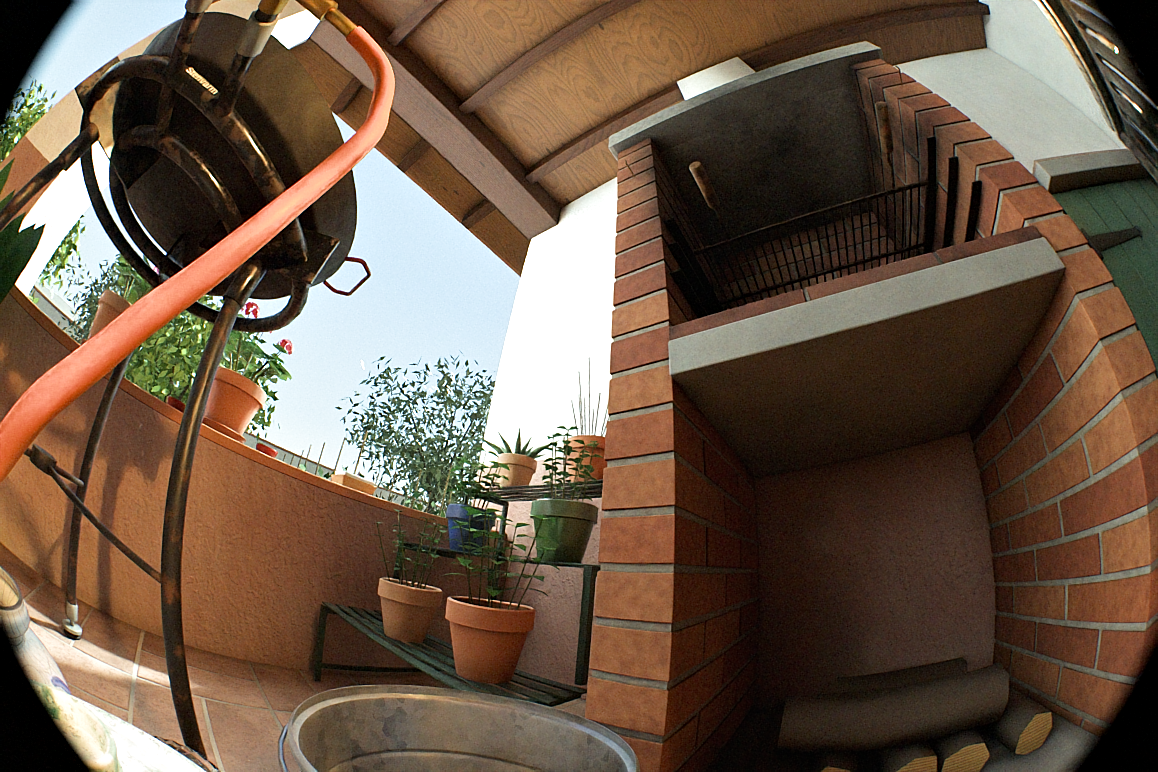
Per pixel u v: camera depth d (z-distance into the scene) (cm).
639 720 31.3
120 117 13.4
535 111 183.1
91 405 33.5
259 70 21.2
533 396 164.7
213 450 60.8
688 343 52.2
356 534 88.1
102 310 39.5
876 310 37.3
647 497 46.3
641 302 63.7
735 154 94.3
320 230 40.1
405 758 22.8
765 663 68.7
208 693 27.2
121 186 21.0
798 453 77.0
